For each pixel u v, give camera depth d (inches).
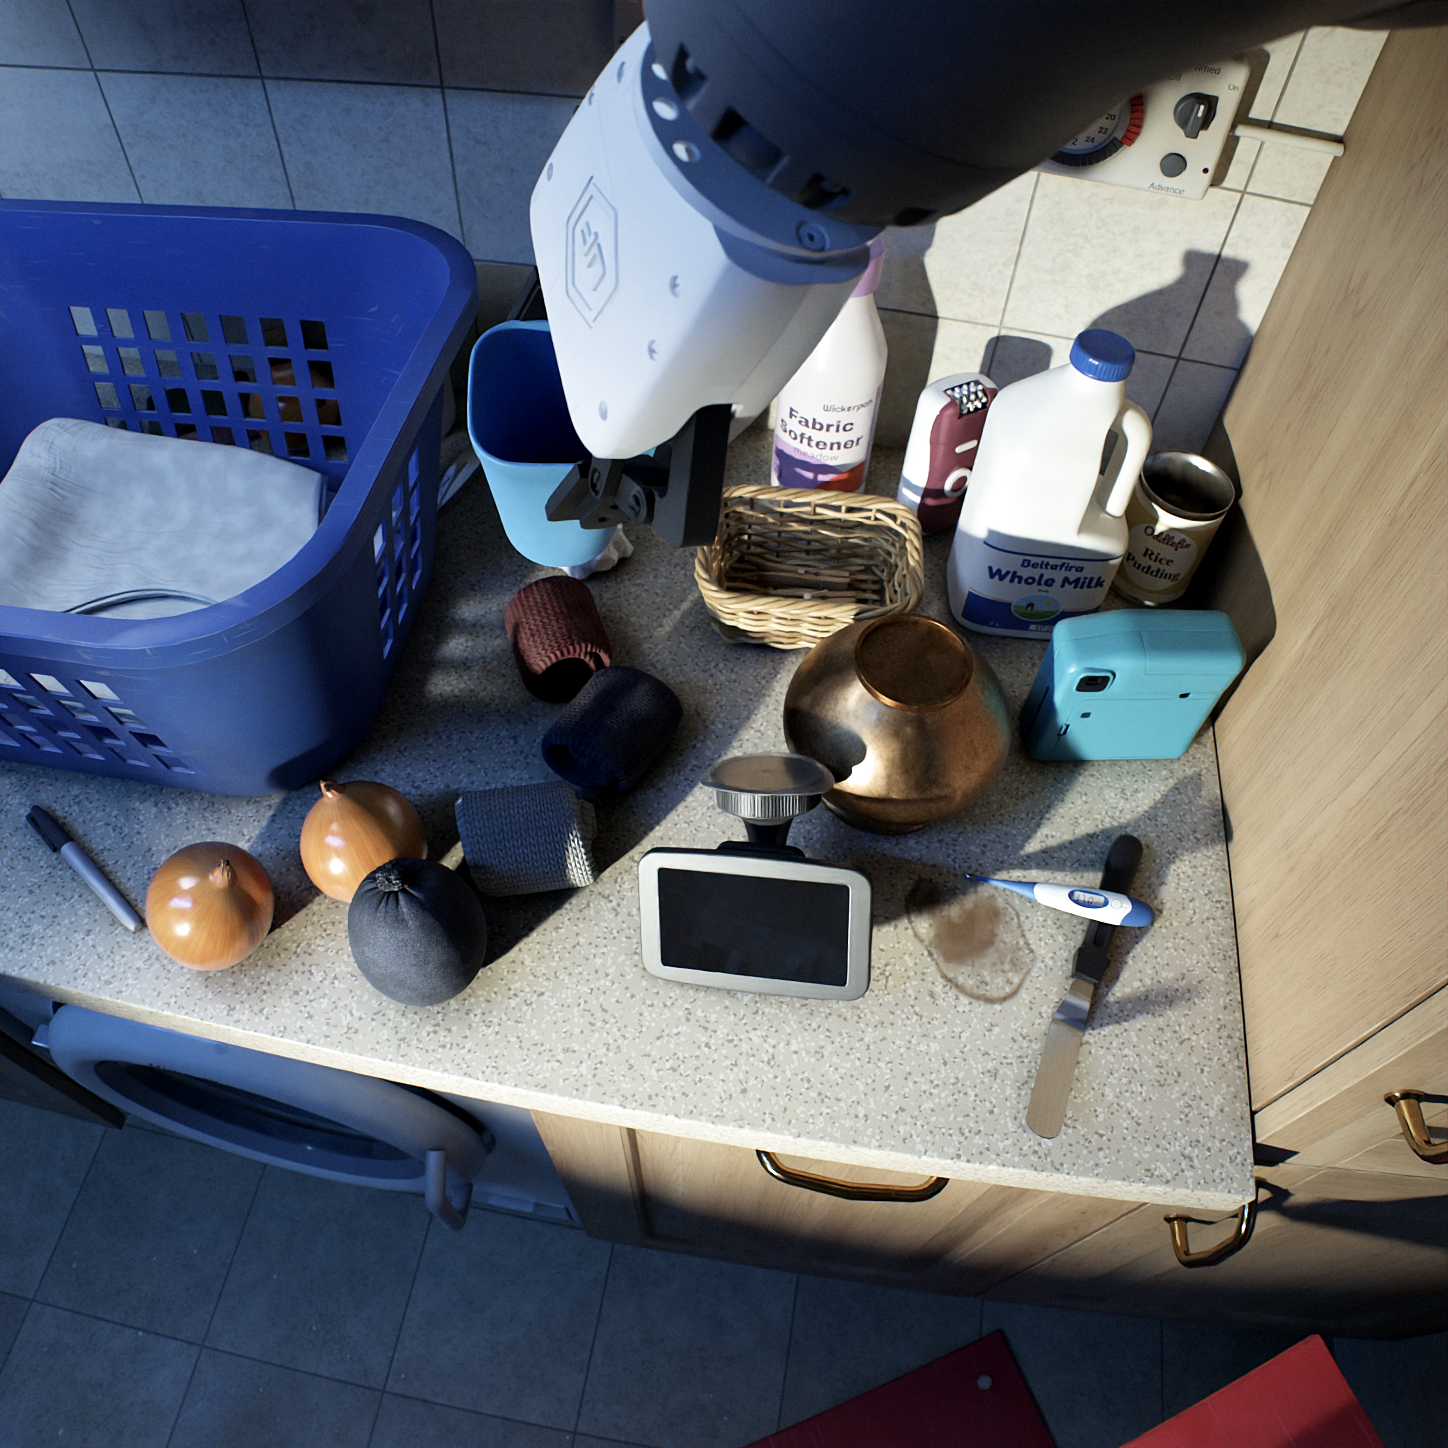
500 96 29.75
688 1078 24.60
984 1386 50.19
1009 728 27.06
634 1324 52.02
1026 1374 51.32
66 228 29.01
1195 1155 23.96
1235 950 27.18
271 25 28.65
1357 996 20.93
